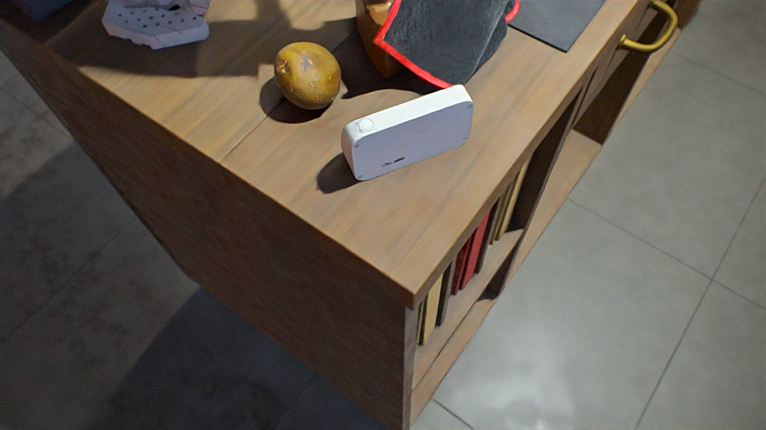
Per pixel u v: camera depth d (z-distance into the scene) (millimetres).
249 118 514
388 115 440
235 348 1333
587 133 1468
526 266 1424
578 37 557
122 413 1269
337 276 571
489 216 799
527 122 511
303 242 554
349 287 574
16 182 1537
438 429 1252
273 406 1275
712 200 1508
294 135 506
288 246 599
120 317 1368
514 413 1267
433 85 525
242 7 576
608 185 1530
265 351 1330
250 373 1307
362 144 440
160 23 545
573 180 1421
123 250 1447
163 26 543
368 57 546
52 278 1413
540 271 1418
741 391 1288
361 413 1267
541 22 562
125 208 1501
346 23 566
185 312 1373
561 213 1492
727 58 1728
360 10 516
